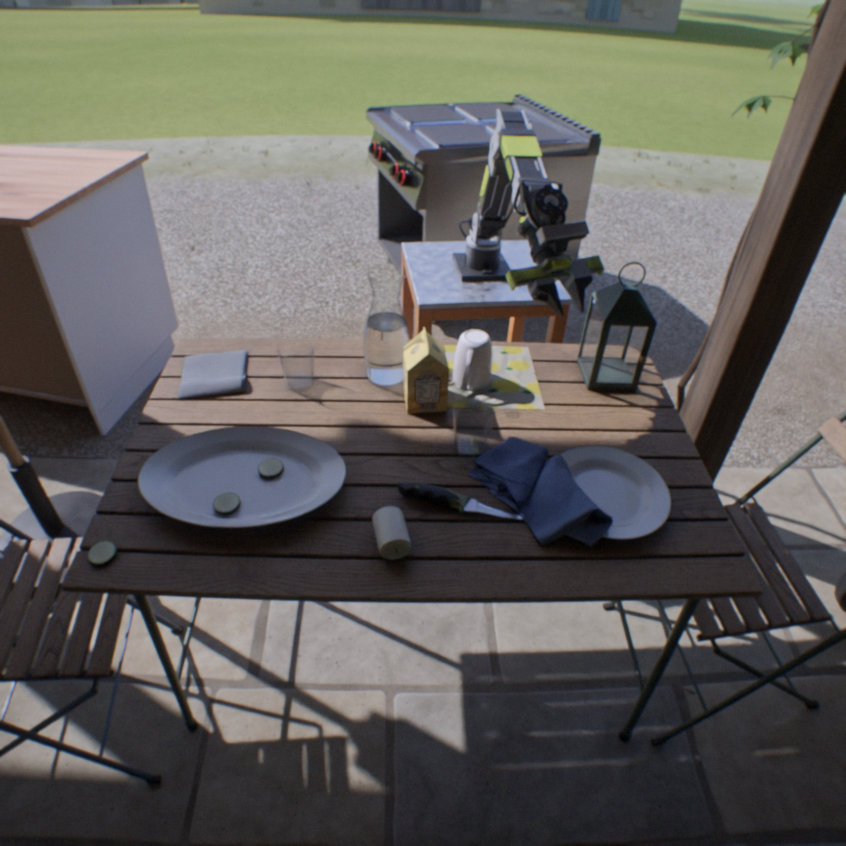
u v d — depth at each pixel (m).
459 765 1.369
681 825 1.266
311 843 1.230
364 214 3.790
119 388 2.225
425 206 2.394
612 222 3.852
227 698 1.470
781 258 1.339
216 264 3.233
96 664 1.045
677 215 4.033
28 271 1.804
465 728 1.437
